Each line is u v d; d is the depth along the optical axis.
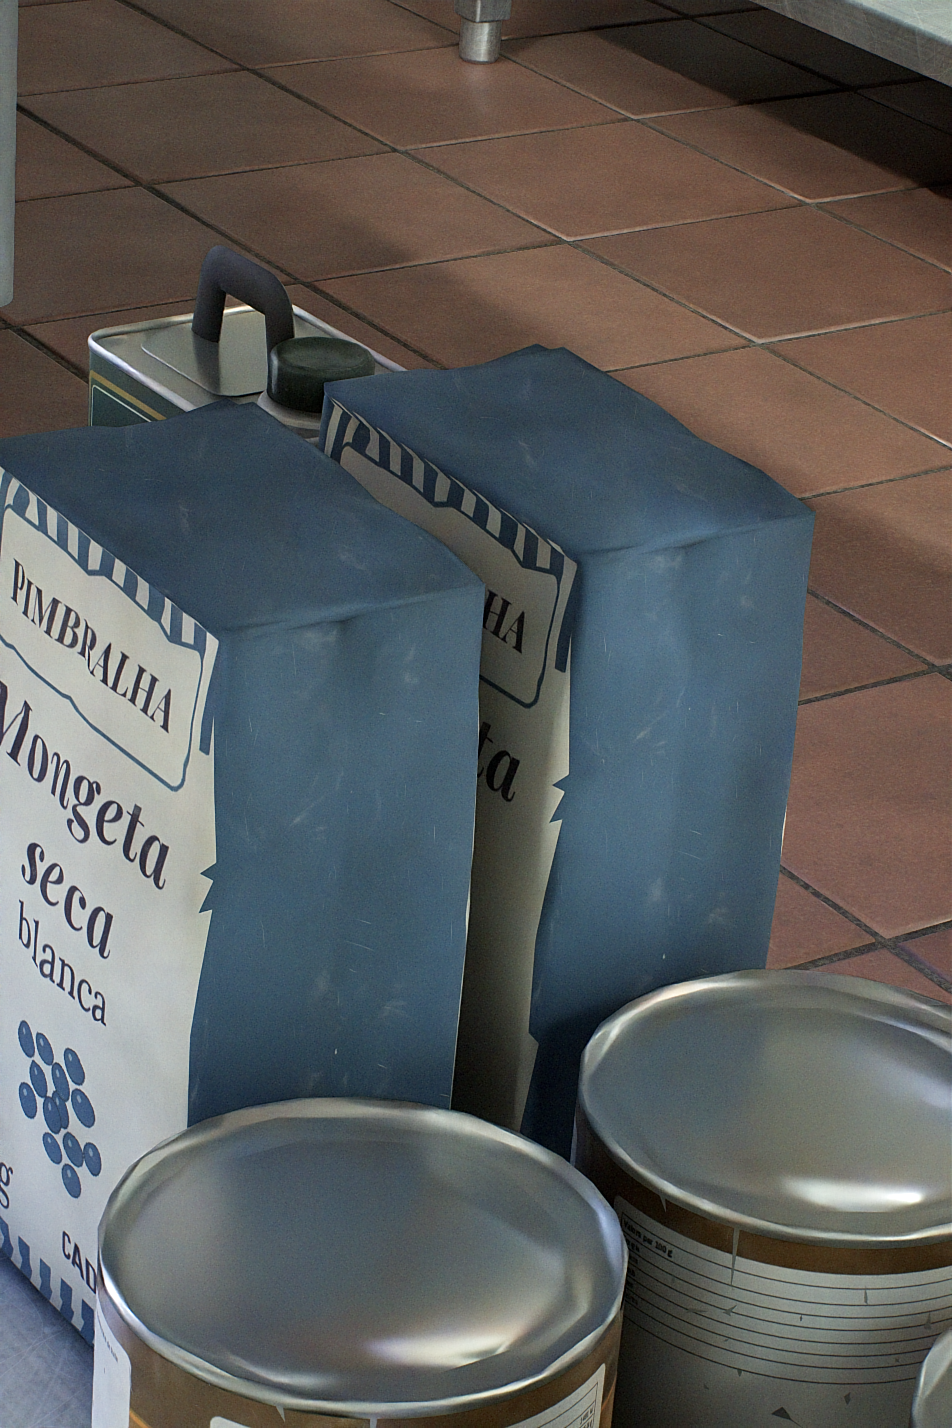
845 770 2.124
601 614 1.150
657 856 1.205
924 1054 1.170
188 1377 0.995
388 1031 1.166
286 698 1.091
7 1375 1.227
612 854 1.193
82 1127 1.203
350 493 1.172
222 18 3.445
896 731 2.176
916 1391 1.003
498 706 1.187
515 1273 1.045
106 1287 1.024
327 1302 1.025
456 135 3.171
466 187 3.052
